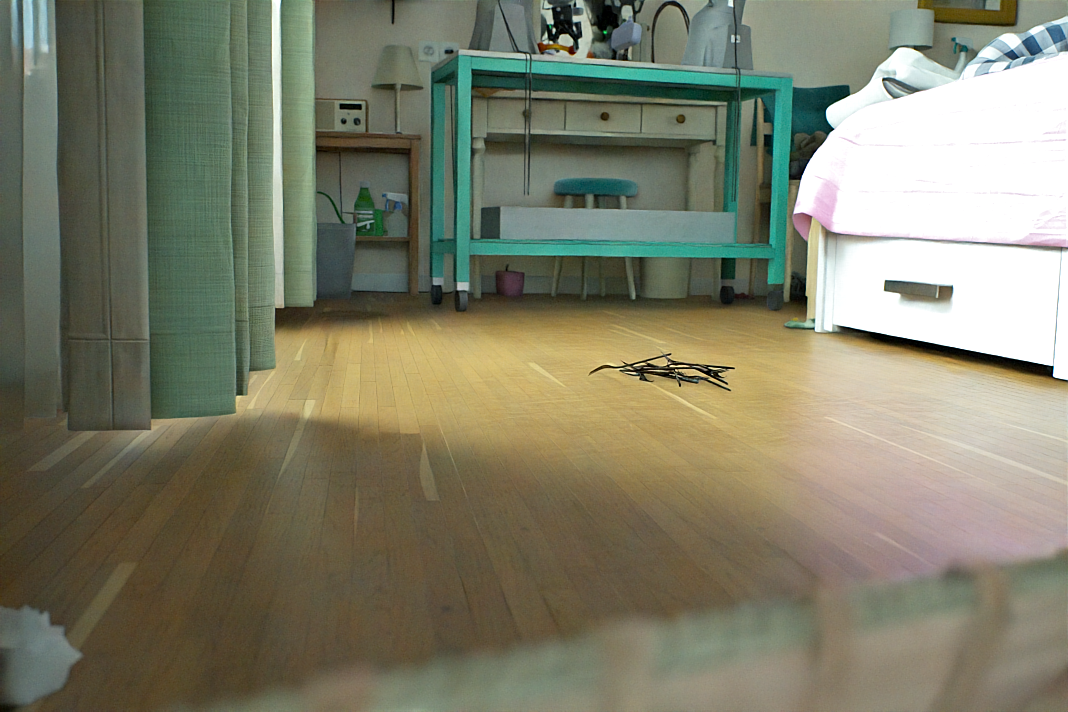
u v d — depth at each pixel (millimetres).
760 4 4499
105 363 951
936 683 184
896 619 180
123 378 955
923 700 183
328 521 862
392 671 568
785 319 3213
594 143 4350
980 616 187
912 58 2866
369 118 4306
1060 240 1763
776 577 739
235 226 1153
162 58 990
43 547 778
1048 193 1790
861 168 2492
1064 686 199
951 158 2110
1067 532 870
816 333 2736
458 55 3175
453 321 2910
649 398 1563
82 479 992
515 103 3963
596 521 877
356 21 4256
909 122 2305
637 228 3482
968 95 2082
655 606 676
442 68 3381
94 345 947
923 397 1624
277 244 2535
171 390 1023
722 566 762
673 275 4258
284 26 2546
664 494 975
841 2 4551
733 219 3582
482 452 1149
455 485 995
